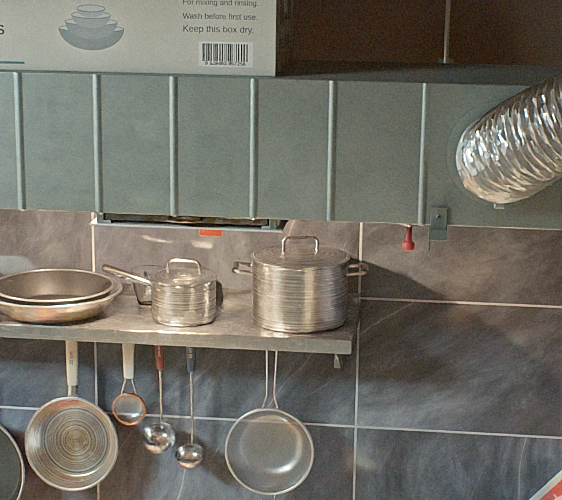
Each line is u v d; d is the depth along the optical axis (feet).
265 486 10.763
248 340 9.556
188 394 10.658
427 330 10.300
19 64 7.181
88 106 7.140
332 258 9.663
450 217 7.045
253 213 7.160
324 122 7.008
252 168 7.103
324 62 7.728
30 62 7.172
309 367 10.484
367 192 7.067
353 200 7.086
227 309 10.164
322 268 9.508
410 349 10.351
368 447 10.580
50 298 10.290
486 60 7.996
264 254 9.748
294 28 8.089
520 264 10.093
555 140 6.128
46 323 9.750
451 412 10.430
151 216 7.390
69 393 10.458
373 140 6.999
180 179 7.172
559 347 10.206
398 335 10.337
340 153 7.036
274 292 9.579
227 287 10.413
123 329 9.654
